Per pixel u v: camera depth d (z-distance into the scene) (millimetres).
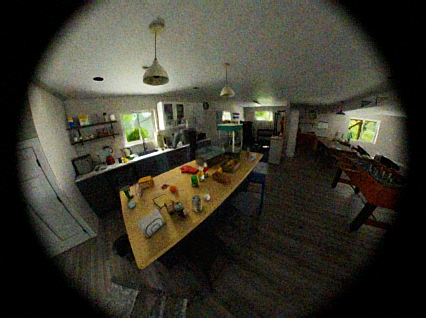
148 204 710
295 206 1456
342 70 700
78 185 963
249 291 536
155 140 2467
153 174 2088
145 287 281
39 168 417
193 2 317
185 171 1225
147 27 431
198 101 3455
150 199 768
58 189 576
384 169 661
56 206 541
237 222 1383
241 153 1801
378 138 1959
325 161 2347
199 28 534
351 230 694
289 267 653
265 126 5953
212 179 1073
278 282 552
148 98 2174
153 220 485
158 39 579
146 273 662
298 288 444
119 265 657
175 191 890
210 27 531
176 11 362
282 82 1634
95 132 1426
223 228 1255
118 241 805
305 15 297
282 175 2489
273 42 641
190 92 2525
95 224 1000
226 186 942
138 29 423
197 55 921
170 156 2376
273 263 742
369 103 1060
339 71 744
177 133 1823
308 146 4244
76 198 823
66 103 909
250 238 1101
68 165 860
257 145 5518
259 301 440
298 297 377
